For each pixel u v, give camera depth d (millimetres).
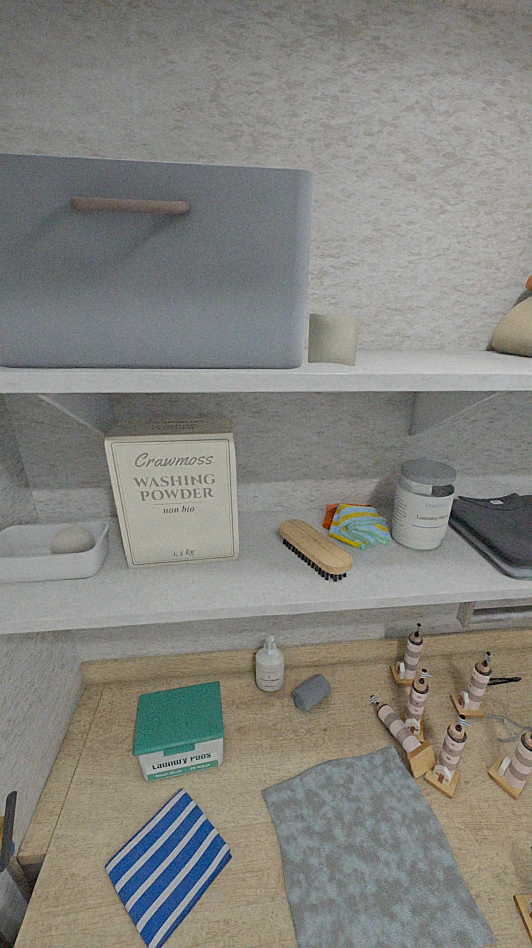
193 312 416
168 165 358
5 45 504
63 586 603
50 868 660
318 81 555
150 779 771
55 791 765
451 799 765
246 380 431
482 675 875
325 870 661
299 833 706
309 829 713
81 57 517
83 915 610
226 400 733
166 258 391
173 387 425
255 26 523
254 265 401
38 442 727
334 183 608
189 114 554
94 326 412
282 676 968
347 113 573
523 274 698
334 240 641
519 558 629
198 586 608
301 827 715
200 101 549
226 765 814
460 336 733
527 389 474
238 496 823
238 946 583
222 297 412
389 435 803
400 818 731
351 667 1045
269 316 425
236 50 531
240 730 883
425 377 453
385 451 817
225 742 858
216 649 1004
